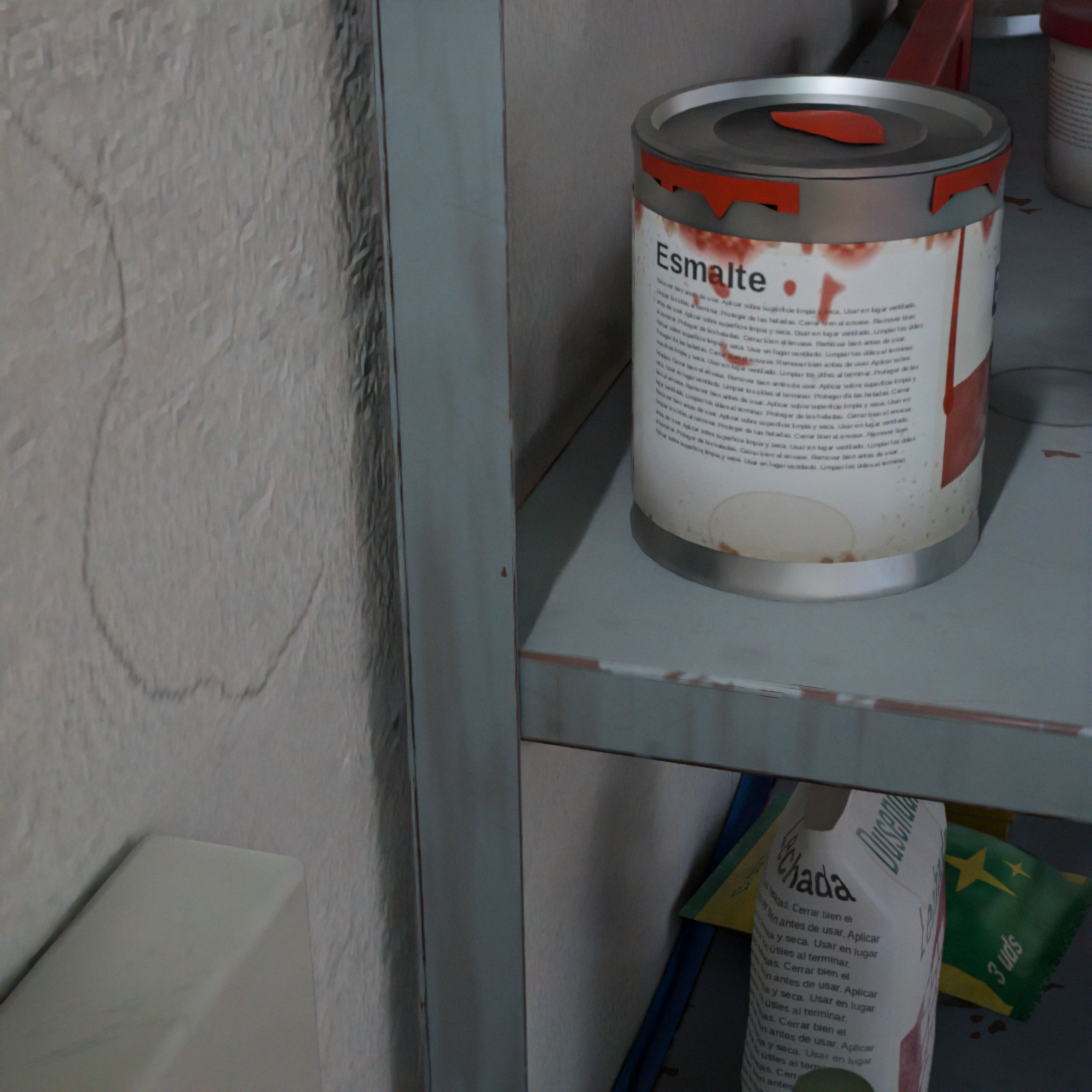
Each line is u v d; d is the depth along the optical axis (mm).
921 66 913
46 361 393
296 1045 446
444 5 486
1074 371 733
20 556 393
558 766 783
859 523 572
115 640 433
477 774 576
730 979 1013
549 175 685
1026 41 1182
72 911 429
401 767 613
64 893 425
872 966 804
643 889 951
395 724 604
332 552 542
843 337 548
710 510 581
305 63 490
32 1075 379
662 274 566
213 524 472
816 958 810
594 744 563
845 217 534
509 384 523
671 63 823
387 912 617
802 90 615
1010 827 1111
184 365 448
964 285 557
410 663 567
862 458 564
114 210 411
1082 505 635
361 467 555
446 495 541
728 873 1040
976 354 573
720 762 554
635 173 578
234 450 478
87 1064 381
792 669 548
